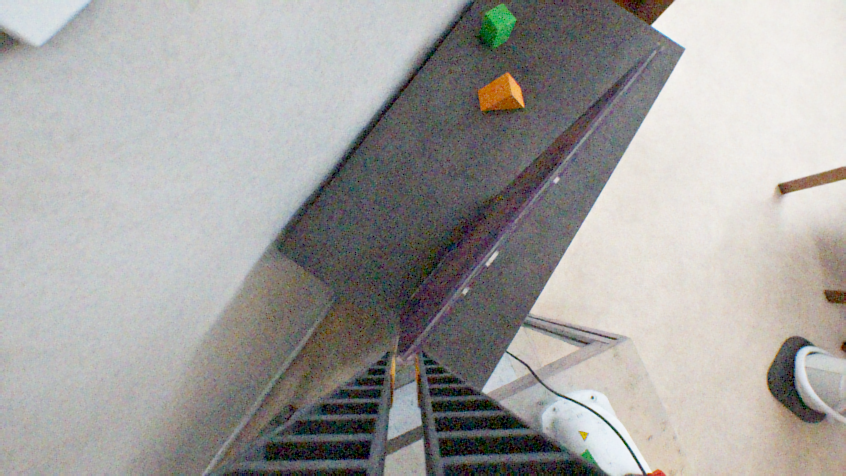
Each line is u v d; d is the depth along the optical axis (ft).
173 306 1.037
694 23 4.779
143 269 0.821
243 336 1.804
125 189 0.644
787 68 4.767
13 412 0.722
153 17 0.505
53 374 0.762
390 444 1.681
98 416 1.031
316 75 0.962
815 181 4.000
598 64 1.616
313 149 1.219
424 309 0.555
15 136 0.444
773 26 4.880
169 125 0.644
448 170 1.470
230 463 0.191
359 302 1.350
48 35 0.382
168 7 0.515
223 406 2.337
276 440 0.218
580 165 1.519
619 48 1.641
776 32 4.865
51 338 0.698
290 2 0.718
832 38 4.929
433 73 1.546
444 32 1.661
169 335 1.120
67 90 0.465
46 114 0.460
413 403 2.883
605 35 1.648
